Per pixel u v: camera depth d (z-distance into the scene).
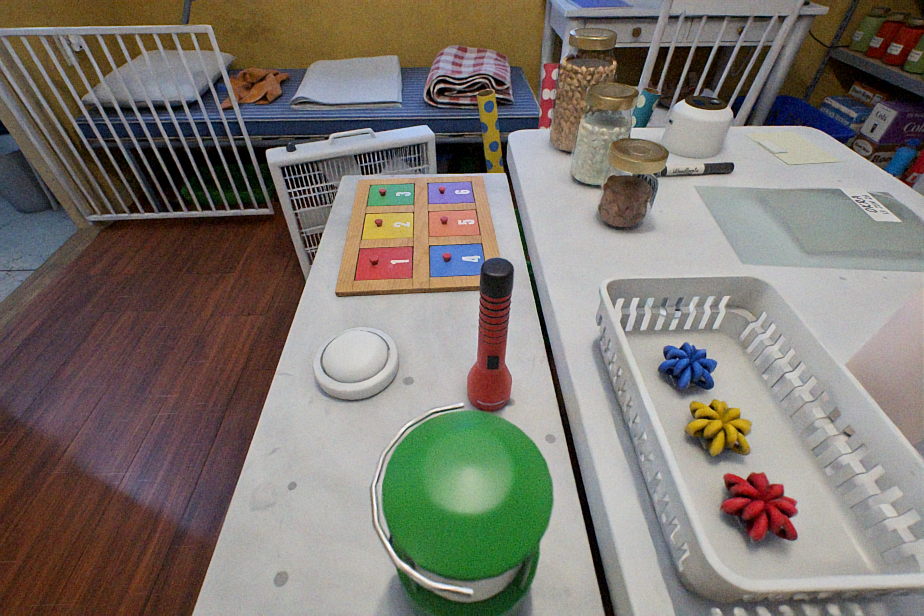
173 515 1.051
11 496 1.085
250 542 0.354
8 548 0.999
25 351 1.424
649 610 0.286
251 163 2.235
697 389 0.409
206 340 1.457
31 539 1.013
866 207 0.579
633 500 0.338
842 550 0.310
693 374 0.391
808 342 0.364
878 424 0.306
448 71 1.878
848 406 0.329
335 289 0.563
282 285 1.658
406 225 0.668
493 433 0.246
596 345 0.452
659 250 0.569
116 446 1.181
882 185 0.692
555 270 0.540
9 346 1.440
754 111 1.968
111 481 1.112
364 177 0.798
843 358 0.439
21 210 2.013
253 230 1.923
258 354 1.413
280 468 0.399
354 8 2.066
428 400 0.451
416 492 0.224
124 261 1.766
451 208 0.703
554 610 0.320
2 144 1.991
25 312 1.555
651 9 1.637
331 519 0.367
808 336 0.364
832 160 0.753
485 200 0.721
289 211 1.397
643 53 2.236
